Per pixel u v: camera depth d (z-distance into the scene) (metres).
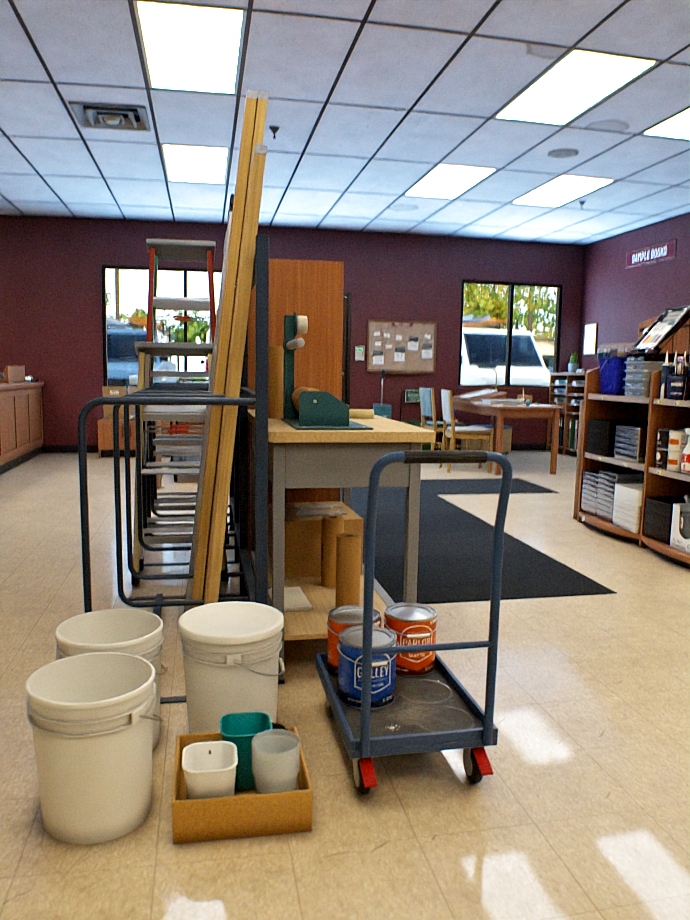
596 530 5.088
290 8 3.592
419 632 2.209
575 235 9.426
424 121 5.247
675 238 8.098
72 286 8.867
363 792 1.817
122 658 1.841
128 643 1.924
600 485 5.026
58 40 3.946
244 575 3.076
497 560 1.767
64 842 1.623
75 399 9.057
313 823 1.725
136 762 1.662
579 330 10.253
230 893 1.477
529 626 3.124
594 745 2.110
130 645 1.928
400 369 9.809
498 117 5.118
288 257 9.330
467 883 1.520
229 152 6.088
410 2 3.510
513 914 1.427
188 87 4.661
